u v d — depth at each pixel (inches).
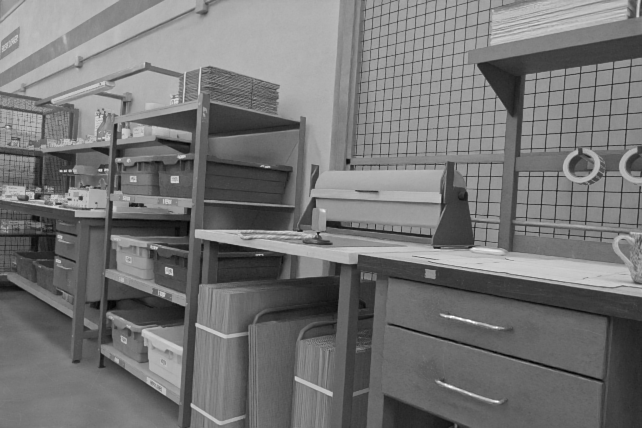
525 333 38.09
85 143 166.07
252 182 98.56
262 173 99.80
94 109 191.43
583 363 35.10
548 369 36.80
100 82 142.14
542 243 65.54
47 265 169.83
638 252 37.64
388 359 47.26
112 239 112.17
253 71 118.76
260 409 64.76
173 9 148.68
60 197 175.00
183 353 87.81
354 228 86.57
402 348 46.16
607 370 34.72
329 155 99.48
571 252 62.93
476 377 40.82
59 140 201.62
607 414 34.86
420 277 44.35
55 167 222.65
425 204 68.30
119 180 167.11
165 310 123.41
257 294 68.11
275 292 70.26
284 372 67.92
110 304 138.36
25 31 267.67
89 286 119.74
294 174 106.78
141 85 162.47
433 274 43.38
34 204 137.47
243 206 117.13
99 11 191.52
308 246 54.99
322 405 56.66
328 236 74.44
